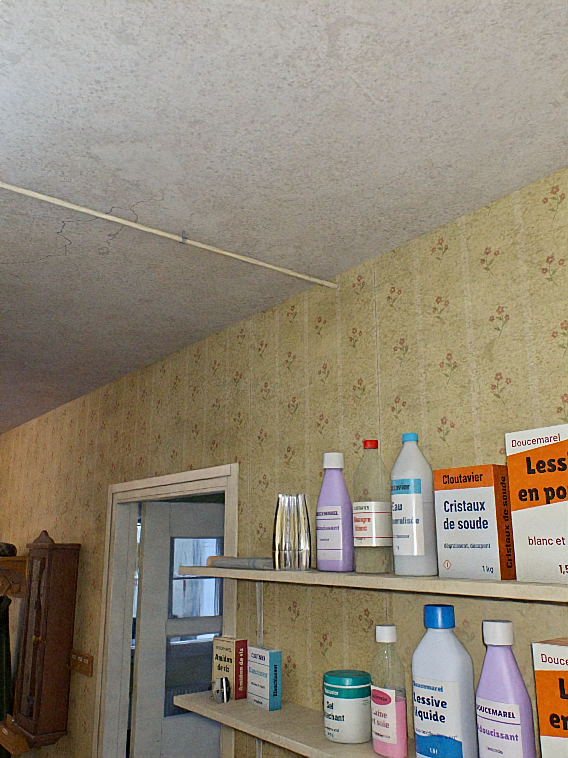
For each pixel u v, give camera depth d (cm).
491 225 134.8
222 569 159.7
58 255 160.6
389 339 153.6
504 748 101.1
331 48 93.6
